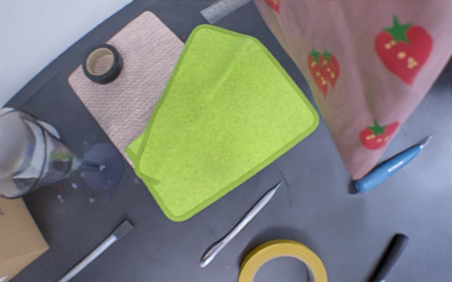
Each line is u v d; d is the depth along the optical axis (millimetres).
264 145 357
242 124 361
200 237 343
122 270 337
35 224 345
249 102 365
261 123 361
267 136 359
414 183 347
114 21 391
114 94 369
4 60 310
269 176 353
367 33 129
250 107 364
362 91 154
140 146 353
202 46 379
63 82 378
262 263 312
